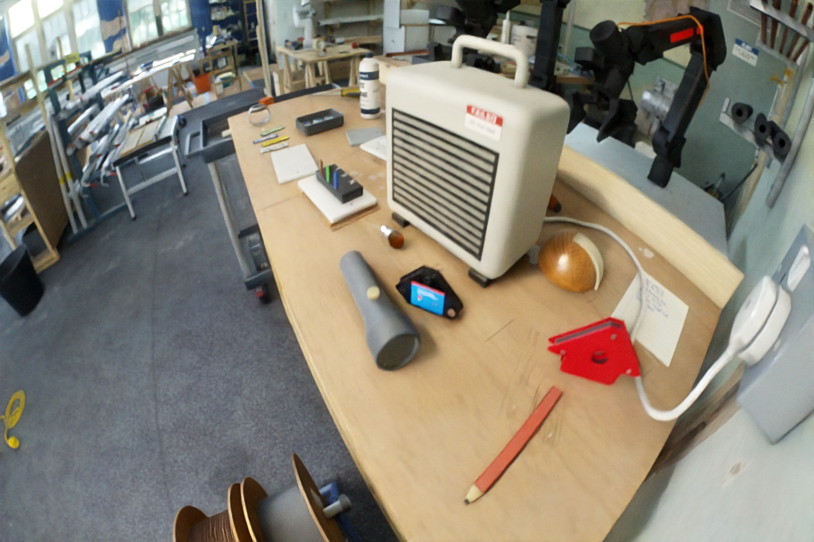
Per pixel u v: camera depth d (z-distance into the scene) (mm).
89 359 1176
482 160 327
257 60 6237
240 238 1677
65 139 1497
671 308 407
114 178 2640
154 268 1689
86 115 1943
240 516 518
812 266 103
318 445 1109
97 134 1683
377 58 1520
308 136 753
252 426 1126
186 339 1365
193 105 4329
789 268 143
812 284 95
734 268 373
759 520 82
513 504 244
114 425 988
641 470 254
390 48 3782
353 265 388
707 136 1782
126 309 1443
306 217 515
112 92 3125
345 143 720
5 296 1052
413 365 341
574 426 294
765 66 1161
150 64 3548
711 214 639
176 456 978
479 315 391
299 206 537
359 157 669
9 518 437
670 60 2823
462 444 284
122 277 1614
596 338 292
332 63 4502
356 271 380
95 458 856
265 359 1343
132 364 1217
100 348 1238
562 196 602
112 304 1454
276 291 1622
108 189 2468
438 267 446
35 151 1386
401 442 283
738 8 1132
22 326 1188
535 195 361
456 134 337
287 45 3080
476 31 567
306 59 2381
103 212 2159
